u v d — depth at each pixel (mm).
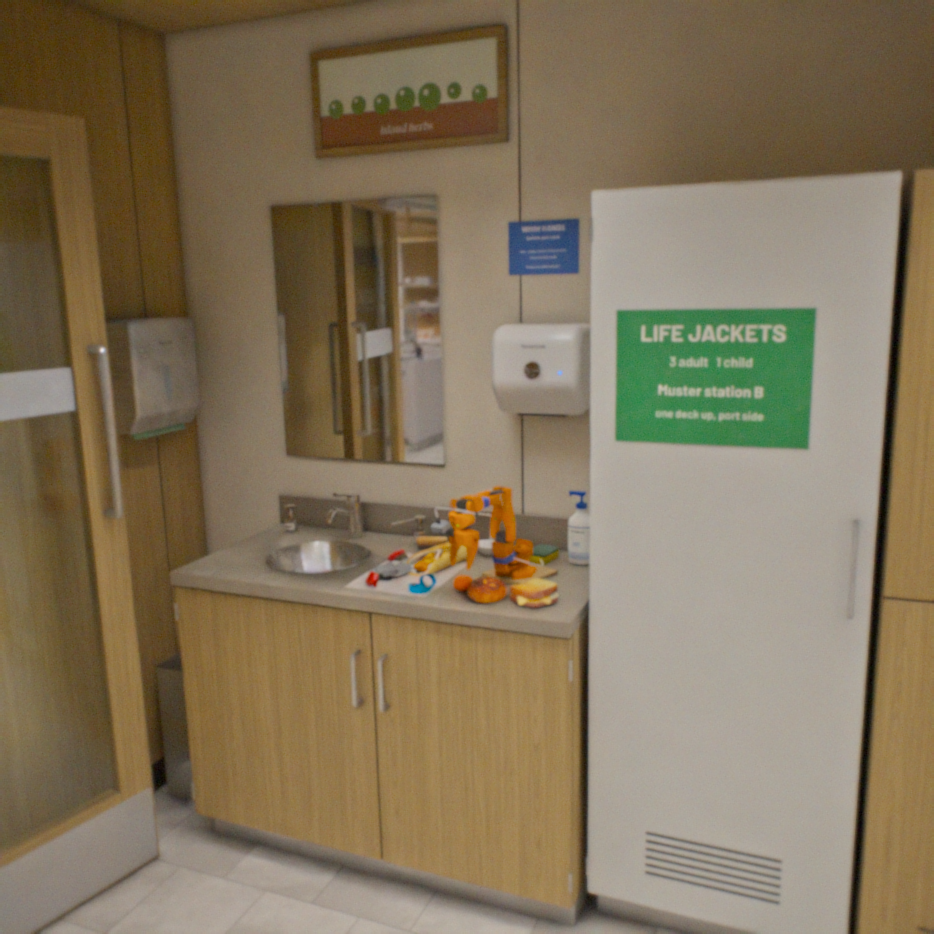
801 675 1990
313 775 2491
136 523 2862
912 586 1865
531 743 2200
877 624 1990
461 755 2287
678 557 2047
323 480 2945
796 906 2099
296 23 2667
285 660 2451
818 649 1965
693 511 2013
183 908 2444
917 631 1878
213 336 3005
